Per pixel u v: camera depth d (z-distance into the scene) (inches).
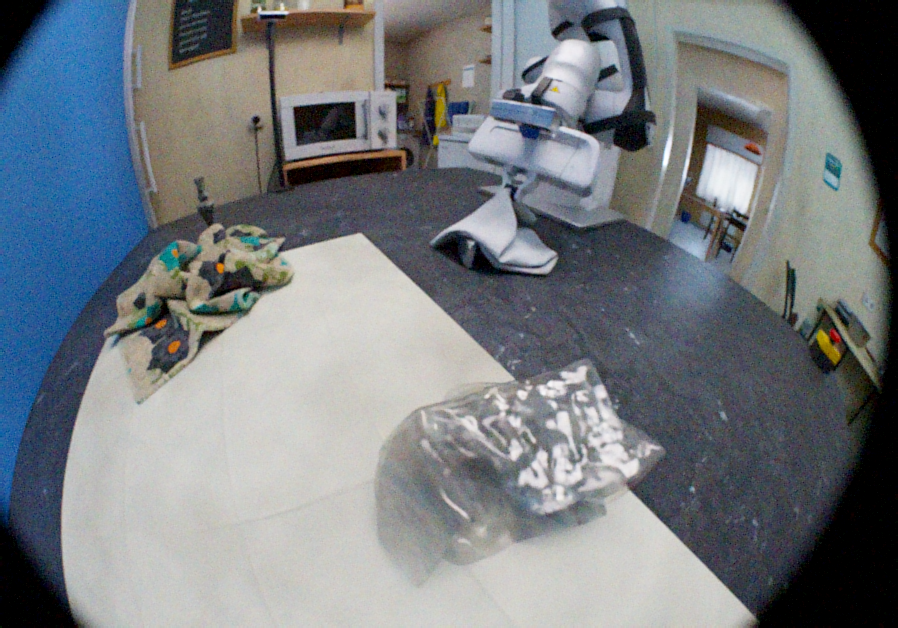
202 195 16.22
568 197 22.11
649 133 10.10
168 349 7.53
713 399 5.47
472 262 12.71
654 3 21.26
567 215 19.93
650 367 7.30
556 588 2.65
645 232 20.69
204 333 8.69
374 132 36.26
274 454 5.31
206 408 6.03
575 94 10.05
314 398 6.84
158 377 6.38
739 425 4.17
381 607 2.65
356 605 2.64
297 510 4.25
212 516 3.58
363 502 4.60
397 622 2.38
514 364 7.95
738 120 78.71
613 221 21.15
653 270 13.71
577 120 10.86
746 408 4.53
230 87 30.34
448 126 125.75
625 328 9.14
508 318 9.82
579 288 11.62
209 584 2.14
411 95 143.54
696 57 35.03
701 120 114.70
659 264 14.59
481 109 101.83
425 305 10.45
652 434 5.22
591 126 12.42
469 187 28.85
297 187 31.13
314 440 5.78
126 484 3.17
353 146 36.02
